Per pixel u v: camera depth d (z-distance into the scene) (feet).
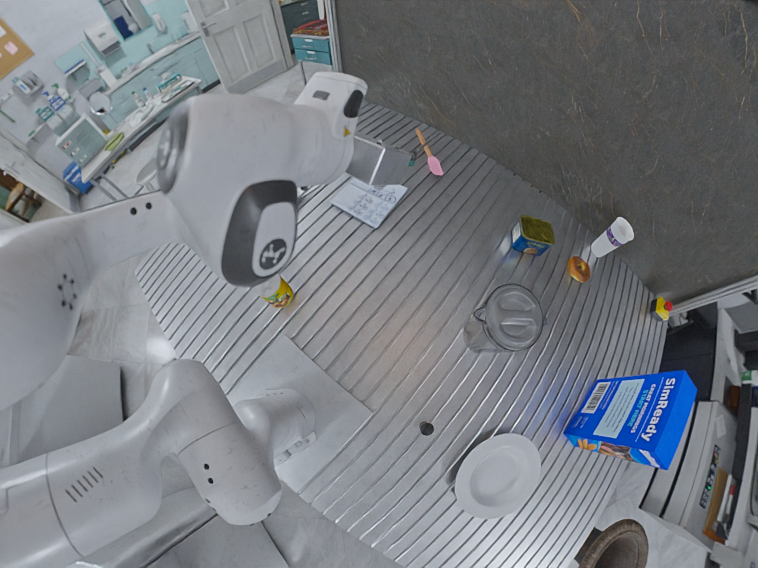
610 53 1.017
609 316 2.113
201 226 0.542
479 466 1.693
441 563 1.361
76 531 0.242
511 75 1.817
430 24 1.818
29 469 0.245
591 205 2.263
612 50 0.989
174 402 0.744
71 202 5.983
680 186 1.249
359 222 2.559
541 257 2.383
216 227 0.560
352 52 2.708
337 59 2.873
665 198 1.443
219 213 0.542
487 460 1.708
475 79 2.124
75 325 0.351
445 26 1.754
